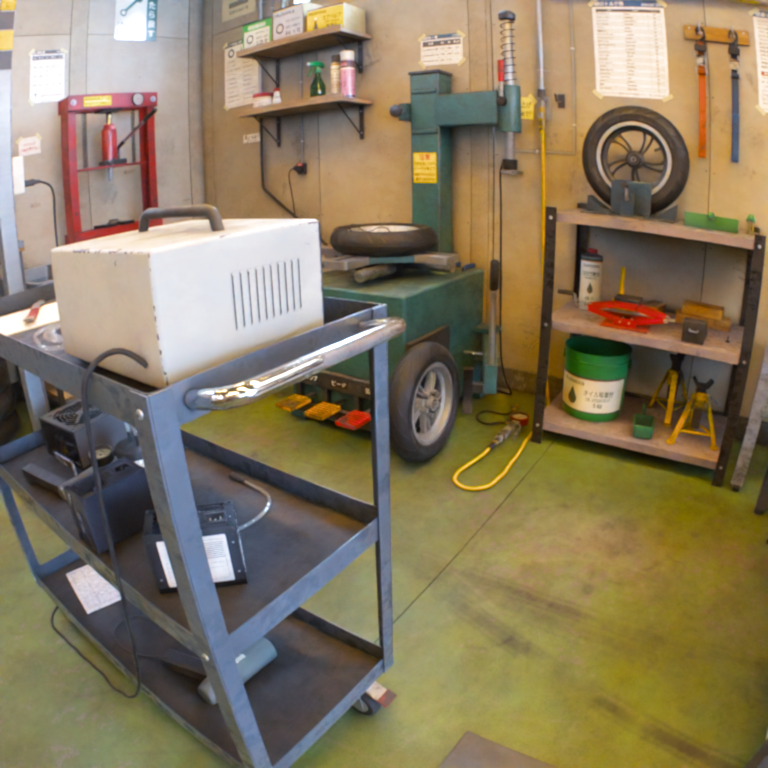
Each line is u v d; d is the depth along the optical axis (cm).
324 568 72.7
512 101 191.7
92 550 77.0
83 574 115.2
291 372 49.6
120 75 255.1
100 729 88.1
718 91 162.2
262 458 199.3
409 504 171.5
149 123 254.8
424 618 125.3
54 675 99.3
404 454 183.2
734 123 158.6
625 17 170.4
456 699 101.9
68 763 78.1
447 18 210.7
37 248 244.4
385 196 260.1
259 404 244.6
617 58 179.3
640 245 202.0
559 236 220.1
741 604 116.8
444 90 215.7
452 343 218.9
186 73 291.3
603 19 175.6
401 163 249.4
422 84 214.5
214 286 53.5
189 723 80.6
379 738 93.1
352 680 92.6
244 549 79.8
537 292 233.8
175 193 311.1
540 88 198.0
